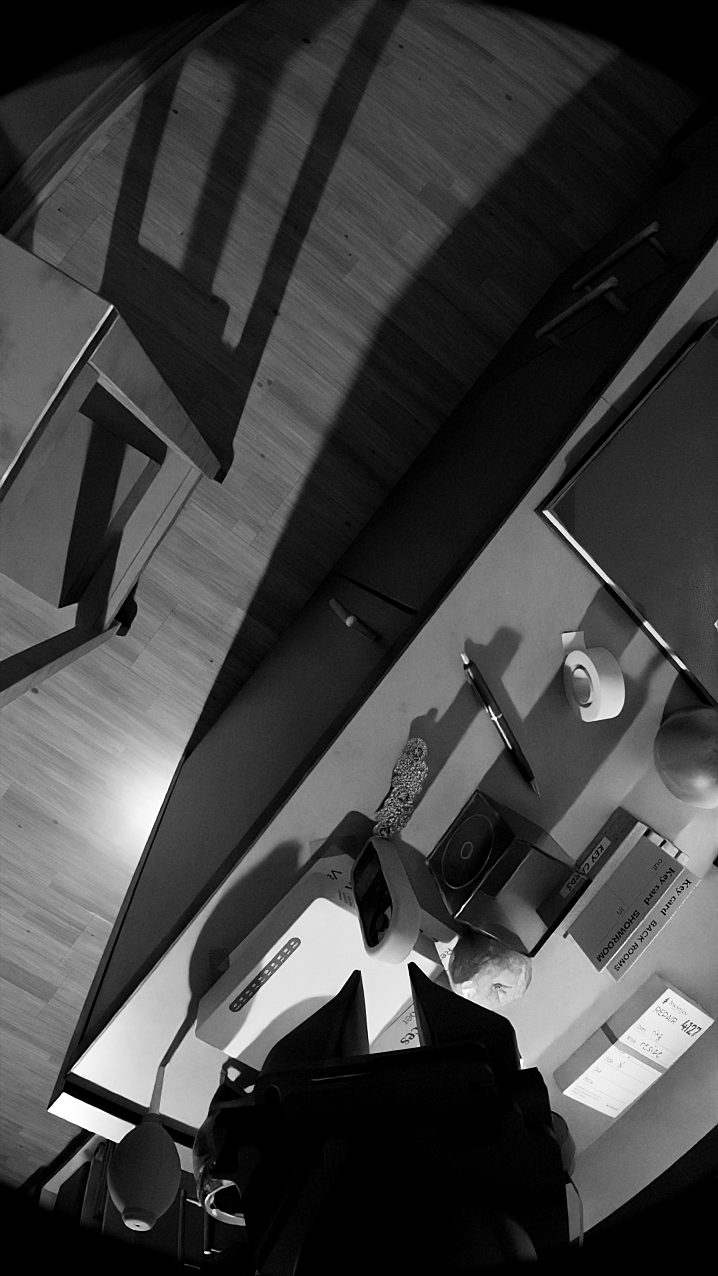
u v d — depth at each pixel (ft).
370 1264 0.277
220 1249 2.098
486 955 1.429
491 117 3.750
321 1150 0.387
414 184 3.774
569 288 2.981
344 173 3.697
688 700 1.556
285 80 3.513
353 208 3.751
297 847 1.461
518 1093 0.392
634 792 1.581
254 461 3.962
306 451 4.000
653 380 1.375
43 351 1.115
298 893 1.460
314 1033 0.511
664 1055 1.701
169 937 1.510
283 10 3.383
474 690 1.426
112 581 3.279
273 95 3.525
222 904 1.459
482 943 1.457
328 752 1.428
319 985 1.410
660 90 3.849
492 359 4.071
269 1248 0.350
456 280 3.936
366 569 2.697
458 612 1.414
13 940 4.308
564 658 1.477
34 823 4.172
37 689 4.011
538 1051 1.709
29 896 4.264
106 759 4.170
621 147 3.910
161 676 4.125
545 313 3.123
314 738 1.633
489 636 1.436
